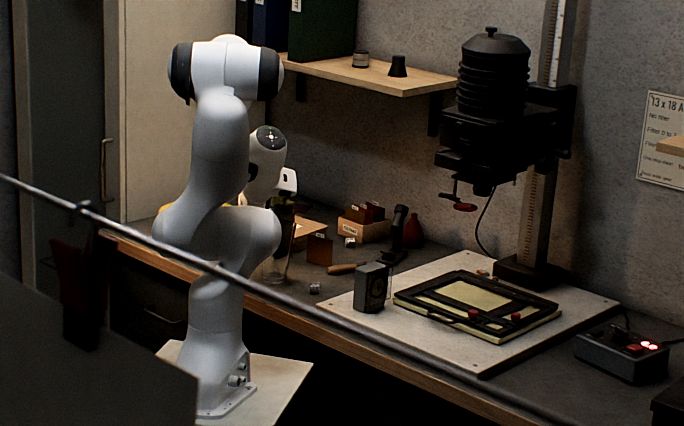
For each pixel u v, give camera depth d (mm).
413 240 3033
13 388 633
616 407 2245
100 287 565
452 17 2925
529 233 2758
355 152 3255
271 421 2233
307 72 2985
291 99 3392
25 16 3274
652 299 2687
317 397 3050
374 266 2561
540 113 2515
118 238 3006
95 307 571
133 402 555
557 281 2781
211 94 2114
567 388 2312
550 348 2491
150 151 3160
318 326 2538
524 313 2564
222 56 2117
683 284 2623
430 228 3117
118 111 3053
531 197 2729
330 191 3356
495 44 2400
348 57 3135
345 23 3103
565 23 2585
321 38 3046
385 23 3083
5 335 630
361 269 2539
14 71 3453
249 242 2225
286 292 2712
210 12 3190
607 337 2421
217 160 2114
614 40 2621
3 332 631
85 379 581
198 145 2116
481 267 2871
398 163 3151
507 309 2568
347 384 3134
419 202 3126
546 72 2631
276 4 3086
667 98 2553
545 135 2584
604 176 2710
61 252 554
